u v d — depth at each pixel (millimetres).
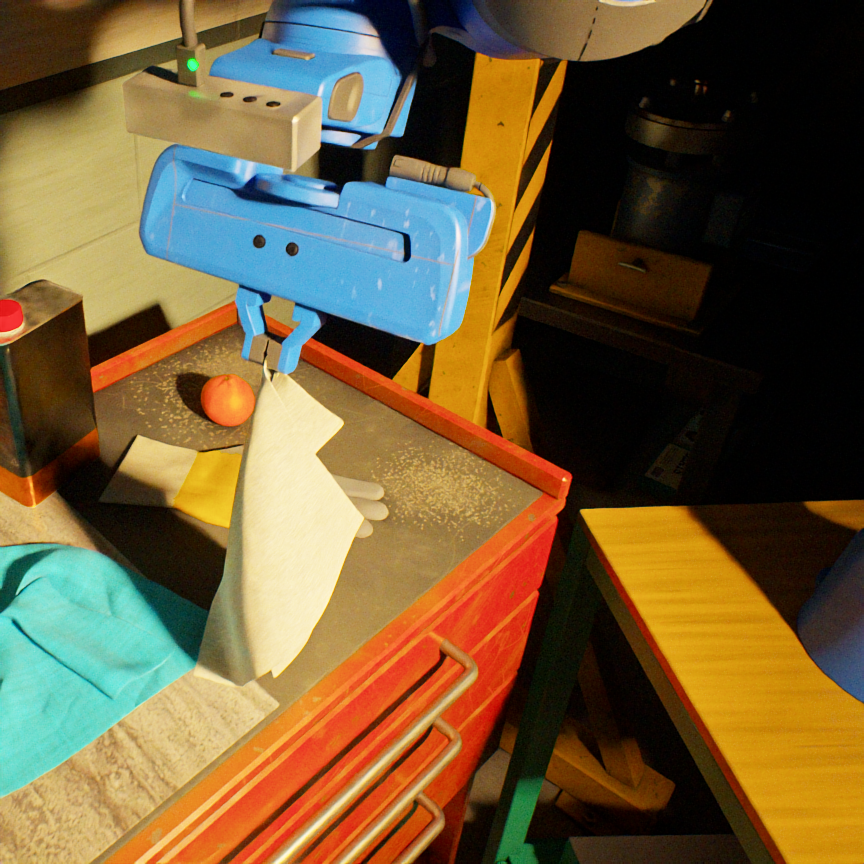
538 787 1112
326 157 1608
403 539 773
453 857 1173
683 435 1899
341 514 570
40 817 574
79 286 1263
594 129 2325
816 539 844
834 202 1852
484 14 381
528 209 1094
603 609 1724
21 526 812
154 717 633
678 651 746
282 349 504
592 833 1355
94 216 1236
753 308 1510
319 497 550
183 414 952
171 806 582
